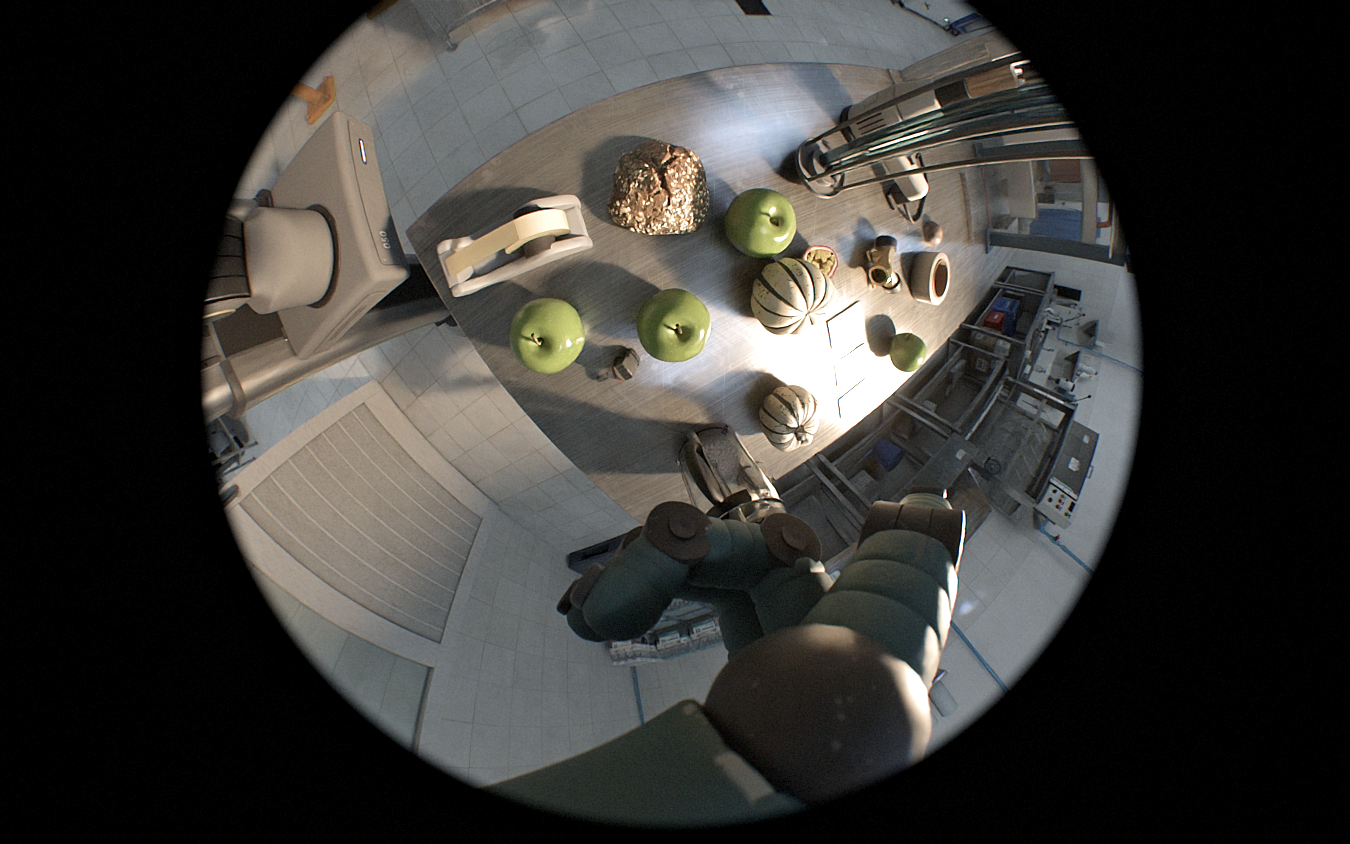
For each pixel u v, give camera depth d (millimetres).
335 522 377
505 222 192
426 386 955
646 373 322
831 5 494
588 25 506
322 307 158
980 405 1292
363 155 132
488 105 585
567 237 225
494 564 1019
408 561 581
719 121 221
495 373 278
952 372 1560
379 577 421
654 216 229
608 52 596
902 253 342
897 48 623
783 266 244
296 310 138
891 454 1435
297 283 101
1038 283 1281
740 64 700
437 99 490
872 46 636
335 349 241
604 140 210
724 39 628
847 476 1653
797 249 302
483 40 415
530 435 1178
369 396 772
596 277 267
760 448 421
